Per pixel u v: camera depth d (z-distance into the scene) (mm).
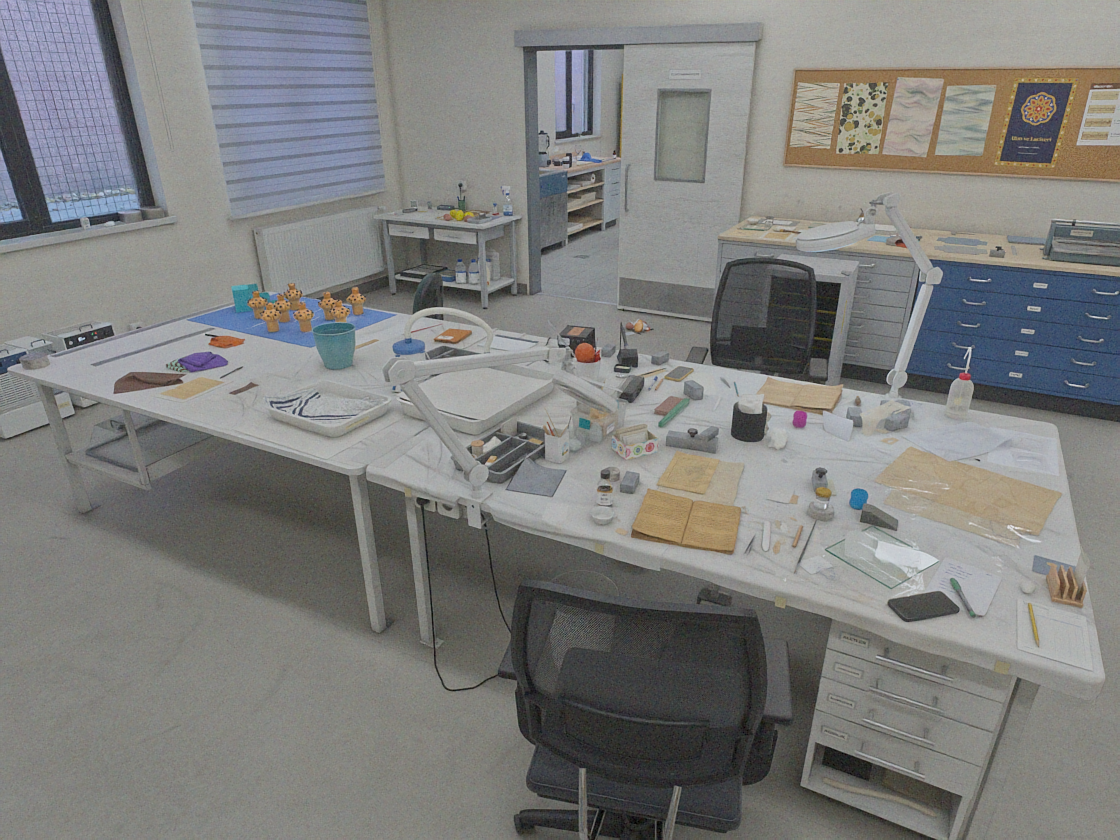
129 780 2169
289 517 3470
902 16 4867
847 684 1876
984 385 4689
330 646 2681
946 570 1856
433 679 2533
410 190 7235
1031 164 4836
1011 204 4982
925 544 1962
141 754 2252
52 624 2791
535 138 6519
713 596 2751
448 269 7084
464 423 2547
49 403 3262
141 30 4787
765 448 2473
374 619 2719
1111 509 3527
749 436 2501
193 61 5139
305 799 2111
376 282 7213
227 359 3268
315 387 2860
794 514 2098
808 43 5177
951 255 4488
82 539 3306
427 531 3362
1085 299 4230
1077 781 2162
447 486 2243
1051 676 1556
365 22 6458
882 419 2682
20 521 3442
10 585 3006
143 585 3005
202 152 5331
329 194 6431
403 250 7494
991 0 4623
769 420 2519
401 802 2102
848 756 2138
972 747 1773
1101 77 4510
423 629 2661
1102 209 4764
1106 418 4443
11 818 2058
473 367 1998
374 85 6698
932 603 1724
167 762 2226
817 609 1759
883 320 4785
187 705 2429
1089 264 4267
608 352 3268
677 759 1483
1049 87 4643
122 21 4694
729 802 1584
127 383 3007
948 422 2658
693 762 1670
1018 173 4889
